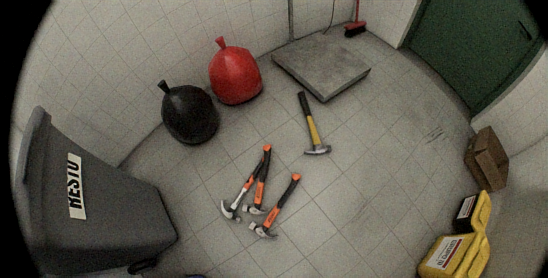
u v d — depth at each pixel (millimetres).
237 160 870
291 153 873
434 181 777
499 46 368
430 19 804
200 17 639
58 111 275
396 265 639
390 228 714
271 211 756
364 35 1239
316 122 930
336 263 675
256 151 884
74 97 349
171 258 682
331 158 856
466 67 784
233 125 944
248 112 970
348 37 1219
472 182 742
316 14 1082
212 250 710
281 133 914
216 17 698
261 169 810
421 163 821
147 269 579
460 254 401
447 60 922
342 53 1025
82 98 402
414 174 802
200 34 724
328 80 935
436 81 1052
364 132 900
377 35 1234
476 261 318
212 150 896
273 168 849
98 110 535
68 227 136
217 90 859
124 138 807
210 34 765
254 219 765
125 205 460
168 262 672
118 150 815
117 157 837
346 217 751
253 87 876
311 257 693
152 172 861
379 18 1079
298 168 845
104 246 250
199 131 784
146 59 604
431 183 775
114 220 354
